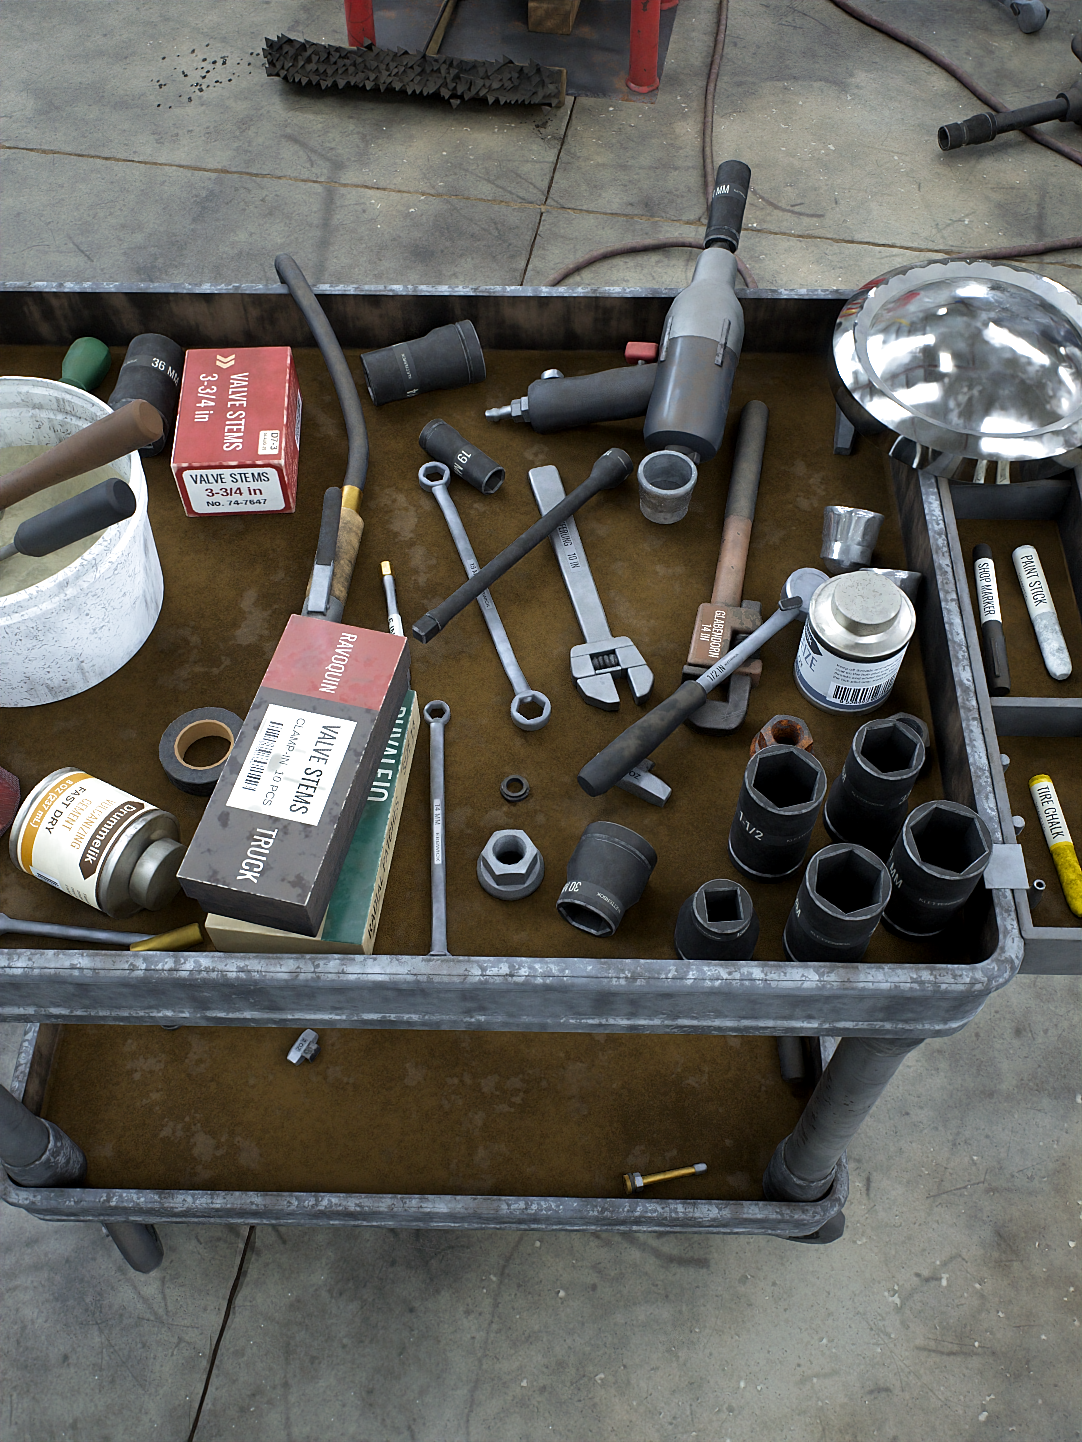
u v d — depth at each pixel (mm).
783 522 1122
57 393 1026
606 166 2649
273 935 882
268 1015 901
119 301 1193
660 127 2717
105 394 1207
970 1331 1510
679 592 1083
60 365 1227
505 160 2661
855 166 2646
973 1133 1629
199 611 1074
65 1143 1363
